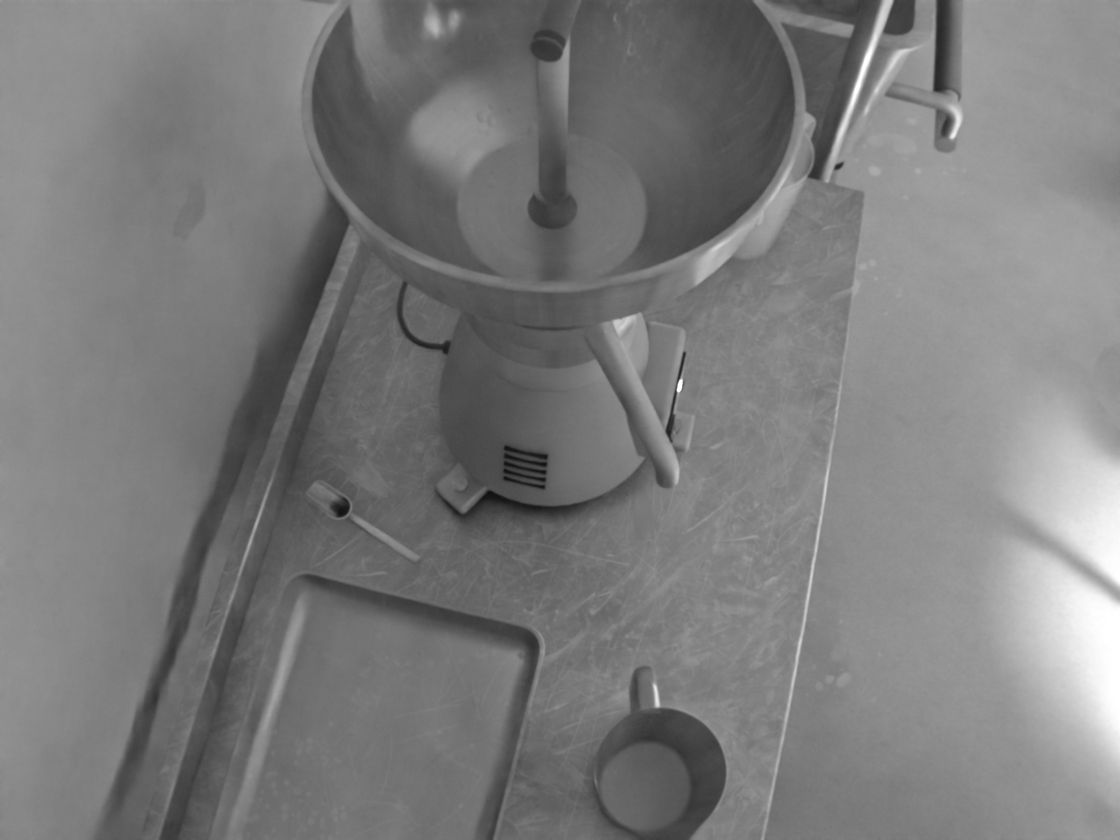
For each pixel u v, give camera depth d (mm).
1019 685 1815
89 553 908
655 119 880
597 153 898
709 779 1004
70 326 799
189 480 1103
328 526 1191
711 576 1173
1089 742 1771
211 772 1082
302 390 1189
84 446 863
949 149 1553
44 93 683
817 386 1262
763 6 758
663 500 1206
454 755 1094
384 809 1071
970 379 2049
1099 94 2354
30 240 715
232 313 1121
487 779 1085
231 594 1098
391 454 1224
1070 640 1846
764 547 1186
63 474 836
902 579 1892
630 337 1010
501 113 895
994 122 2304
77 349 818
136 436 958
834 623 1861
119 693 1021
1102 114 2329
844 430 2004
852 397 2030
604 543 1186
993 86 2347
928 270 2144
